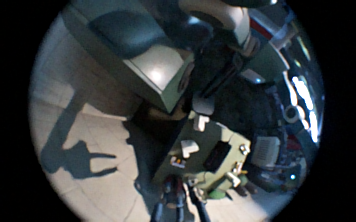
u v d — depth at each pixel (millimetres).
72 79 173
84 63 223
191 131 379
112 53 80
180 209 52
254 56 159
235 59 310
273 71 146
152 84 151
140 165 390
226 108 1422
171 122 1305
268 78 200
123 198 95
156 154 693
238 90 1607
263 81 241
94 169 122
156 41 127
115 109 794
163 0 228
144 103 1404
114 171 204
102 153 246
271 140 374
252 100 1535
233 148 340
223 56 2098
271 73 163
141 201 125
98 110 528
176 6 275
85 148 164
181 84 313
